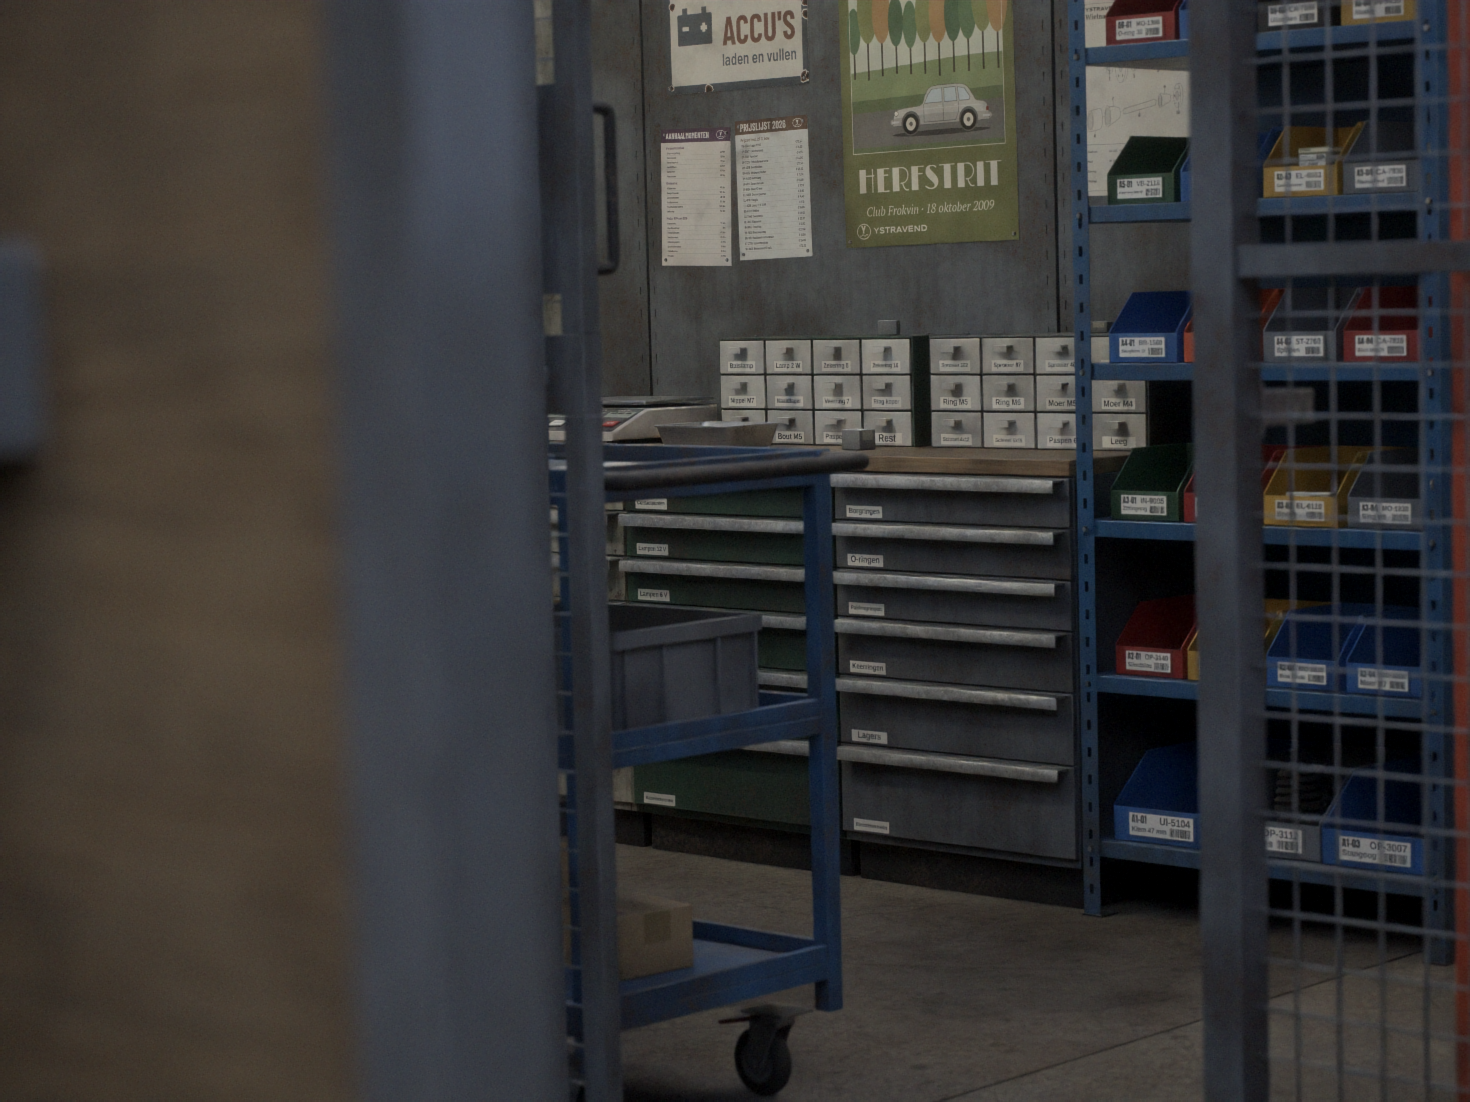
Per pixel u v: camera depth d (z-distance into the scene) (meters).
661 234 7.124
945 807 6.089
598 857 4.040
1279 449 5.816
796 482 4.487
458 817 0.885
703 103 7.005
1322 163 5.499
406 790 0.889
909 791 6.148
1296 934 3.241
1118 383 6.039
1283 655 5.632
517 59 0.890
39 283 1.008
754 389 6.710
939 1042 4.924
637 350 7.203
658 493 4.292
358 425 0.891
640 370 7.199
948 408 6.354
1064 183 6.345
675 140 7.070
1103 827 5.938
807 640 4.550
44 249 1.005
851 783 6.249
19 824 1.039
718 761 6.492
